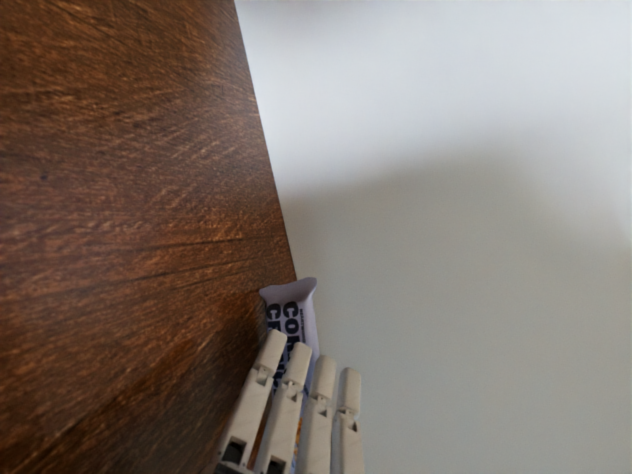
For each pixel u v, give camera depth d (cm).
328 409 15.5
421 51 25.0
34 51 13.0
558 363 22.6
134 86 17.6
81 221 13.2
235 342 20.7
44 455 10.4
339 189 28.9
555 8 21.2
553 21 21.3
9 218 11.0
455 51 24.0
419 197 25.9
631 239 20.4
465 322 25.1
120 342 13.6
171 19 22.0
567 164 21.5
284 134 31.0
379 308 28.1
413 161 25.9
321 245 30.2
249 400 13.4
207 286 19.4
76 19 15.1
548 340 22.7
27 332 10.7
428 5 24.6
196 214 20.0
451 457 26.3
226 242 22.2
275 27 30.6
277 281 27.9
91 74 15.2
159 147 18.3
